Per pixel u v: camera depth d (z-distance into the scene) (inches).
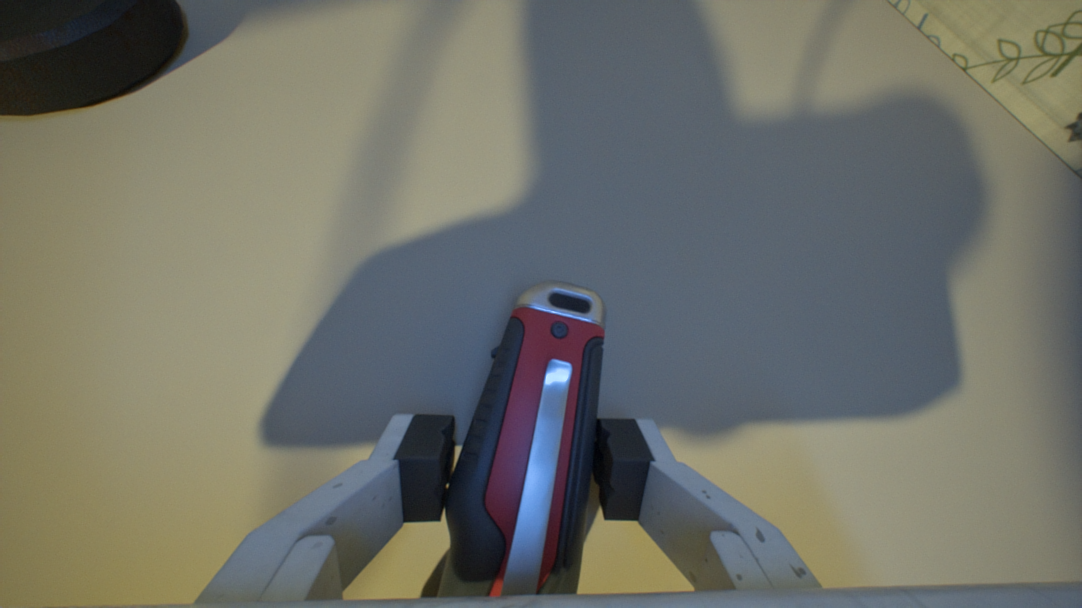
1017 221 6.76
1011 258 6.31
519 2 7.30
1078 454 4.89
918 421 4.74
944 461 4.56
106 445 3.39
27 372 3.53
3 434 3.31
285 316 4.11
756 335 4.92
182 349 3.82
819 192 6.28
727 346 4.78
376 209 4.85
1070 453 4.88
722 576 2.11
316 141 5.17
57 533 3.09
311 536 2.09
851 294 5.45
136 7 4.76
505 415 3.27
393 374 4.02
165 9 5.21
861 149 6.96
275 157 4.96
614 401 4.26
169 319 3.92
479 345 4.30
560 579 2.82
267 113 5.24
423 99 5.81
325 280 4.35
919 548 4.08
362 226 4.72
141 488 3.30
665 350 4.63
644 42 7.37
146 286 4.02
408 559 3.37
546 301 3.89
